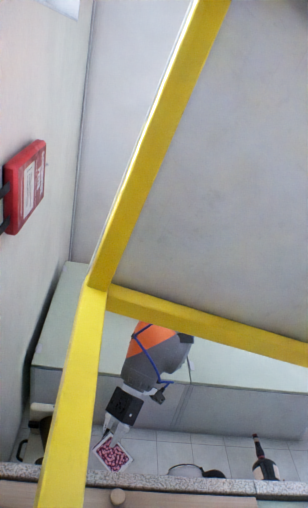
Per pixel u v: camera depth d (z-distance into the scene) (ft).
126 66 5.848
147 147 0.985
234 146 1.069
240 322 1.434
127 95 6.085
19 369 3.994
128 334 4.840
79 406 0.829
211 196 1.151
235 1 0.875
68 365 0.920
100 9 5.413
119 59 5.791
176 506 2.201
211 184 1.130
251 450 4.791
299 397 4.533
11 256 2.969
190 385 4.347
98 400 4.459
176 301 1.371
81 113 6.098
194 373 4.446
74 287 5.522
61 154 4.705
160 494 2.250
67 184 5.740
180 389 4.382
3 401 3.407
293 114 1.022
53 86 3.552
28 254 3.618
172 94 0.915
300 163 1.099
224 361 4.724
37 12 2.572
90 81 5.956
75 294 5.377
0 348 3.031
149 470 4.314
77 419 0.799
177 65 0.880
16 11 2.134
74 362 0.933
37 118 3.120
